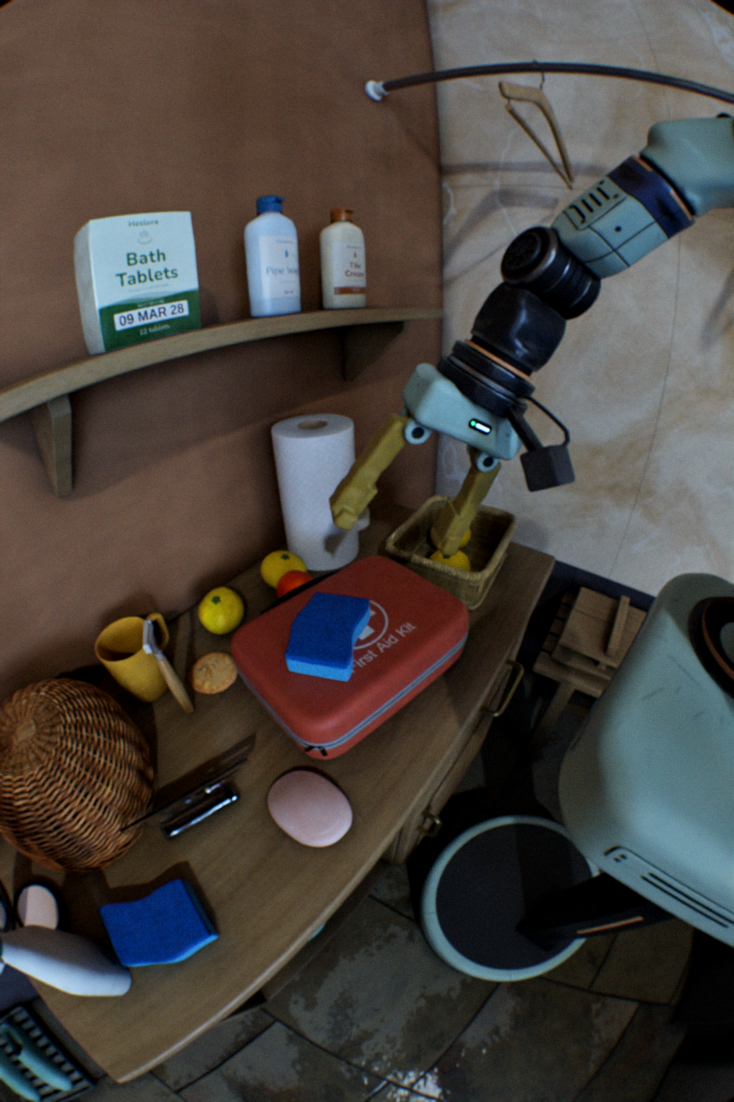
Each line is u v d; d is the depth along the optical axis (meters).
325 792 0.351
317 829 0.321
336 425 0.580
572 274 0.185
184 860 0.298
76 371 0.231
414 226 0.706
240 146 0.344
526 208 0.649
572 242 0.166
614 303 0.668
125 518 0.469
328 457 0.562
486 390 0.231
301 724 0.359
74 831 0.250
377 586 0.512
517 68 0.269
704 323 0.556
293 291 0.425
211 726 0.433
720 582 0.254
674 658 0.200
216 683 0.479
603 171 0.486
